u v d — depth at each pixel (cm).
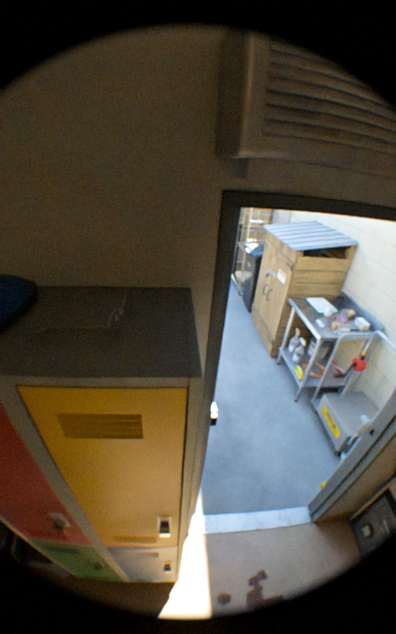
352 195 53.0
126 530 72.0
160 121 44.8
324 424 225.1
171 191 51.7
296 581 134.2
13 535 147.1
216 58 39.2
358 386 246.6
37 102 41.1
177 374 37.8
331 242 252.5
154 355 41.2
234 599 127.3
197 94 42.5
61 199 51.2
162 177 50.2
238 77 27.7
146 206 53.0
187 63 39.6
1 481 54.1
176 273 61.3
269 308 323.4
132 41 36.8
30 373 36.5
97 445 45.8
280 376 296.7
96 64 38.6
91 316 50.2
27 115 42.2
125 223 54.7
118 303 55.0
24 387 37.2
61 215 52.9
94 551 86.6
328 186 34.0
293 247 247.6
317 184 33.8
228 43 31.5
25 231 54.1
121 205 52.6
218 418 245.4
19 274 59.4
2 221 52.5
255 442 224.7
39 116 42.6
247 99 27.5
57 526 65.5
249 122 28.9
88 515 64.8
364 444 126.2
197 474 112.9
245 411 253.4
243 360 318.2
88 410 40.4
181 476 53.3
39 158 46.6
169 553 88.6
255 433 232.6
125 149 47.0
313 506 169.4
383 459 121.2
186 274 61.6
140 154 47.7
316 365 277.3
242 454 214.8
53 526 70.7
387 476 135.2
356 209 54.3
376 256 223.1
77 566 105.2
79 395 38.5
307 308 254.9
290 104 27.3
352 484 133.8
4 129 42.9
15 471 51.2
